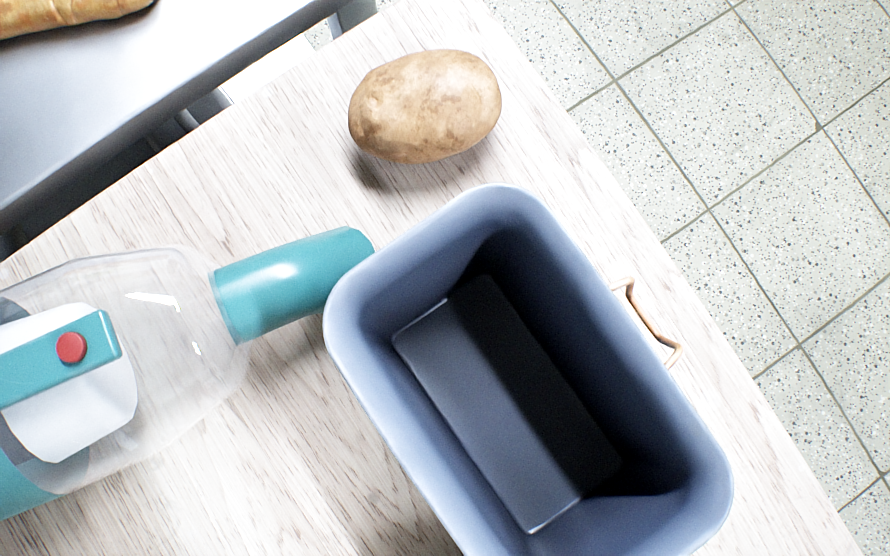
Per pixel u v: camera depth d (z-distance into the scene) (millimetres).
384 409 388
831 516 498
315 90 557
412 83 489
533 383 516
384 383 399
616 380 413
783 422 1356
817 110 1437
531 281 446
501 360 519
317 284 457
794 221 1408
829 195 1412
